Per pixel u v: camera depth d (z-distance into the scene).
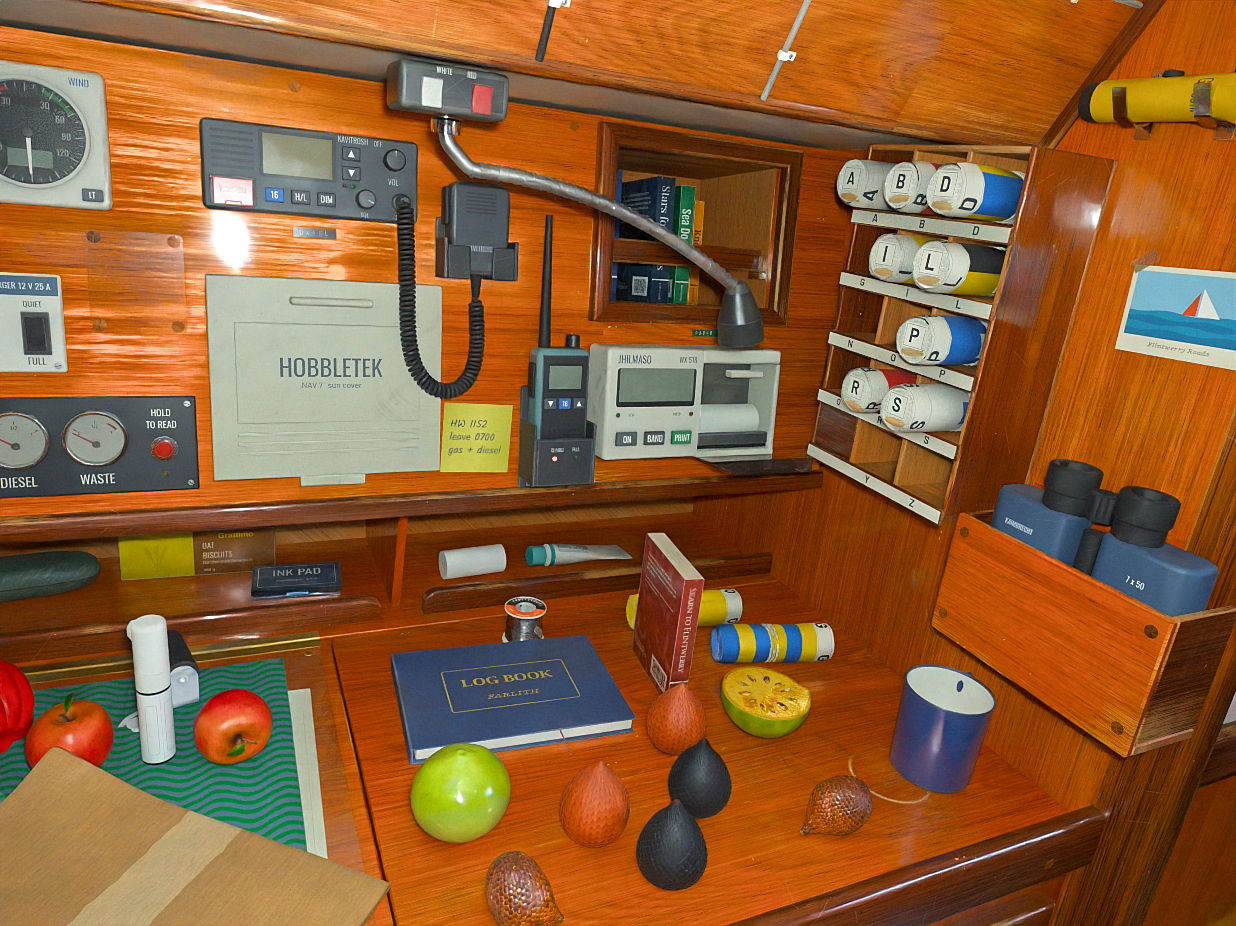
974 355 0.741
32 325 0.683
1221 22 0.639
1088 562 0.698
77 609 0.915
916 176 0.728
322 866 0.615
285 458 0.775
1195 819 0.813
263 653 0.874
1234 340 0.636
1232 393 0.641
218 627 0.887
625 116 0.905
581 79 0.591
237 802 0.671
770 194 0.994
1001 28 0.665
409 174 0.783
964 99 0.710
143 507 0.759
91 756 0.661
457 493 0.876
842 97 0.670
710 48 0.602
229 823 0.649
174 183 0.716
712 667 0.943
